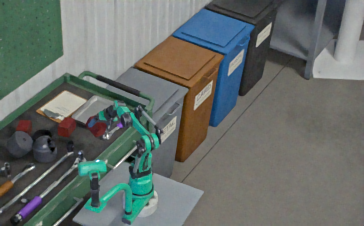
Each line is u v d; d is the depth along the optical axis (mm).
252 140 4528
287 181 4239
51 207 2758
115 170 3054
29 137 2973
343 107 4862
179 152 4271
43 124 3157
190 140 4267
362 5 4983
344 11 5083
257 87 4998
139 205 2771
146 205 2830
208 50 4192
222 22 4441
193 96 4010
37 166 2937
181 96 3821
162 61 4055
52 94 3338
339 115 4787
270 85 5026
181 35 4311
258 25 4549
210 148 4444
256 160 4376
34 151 2937
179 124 3996
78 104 3278
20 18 3004
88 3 3461
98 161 2427
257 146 4483
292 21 5404
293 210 4048
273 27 4843
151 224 2814
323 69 5202
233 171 4285
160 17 4221
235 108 4789
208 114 4365
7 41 2982
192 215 3975
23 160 2962
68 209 2879
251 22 4485
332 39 5548
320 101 4904
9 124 3145
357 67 5248
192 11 4606
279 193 4153
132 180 2775
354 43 5180
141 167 2702
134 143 3209
